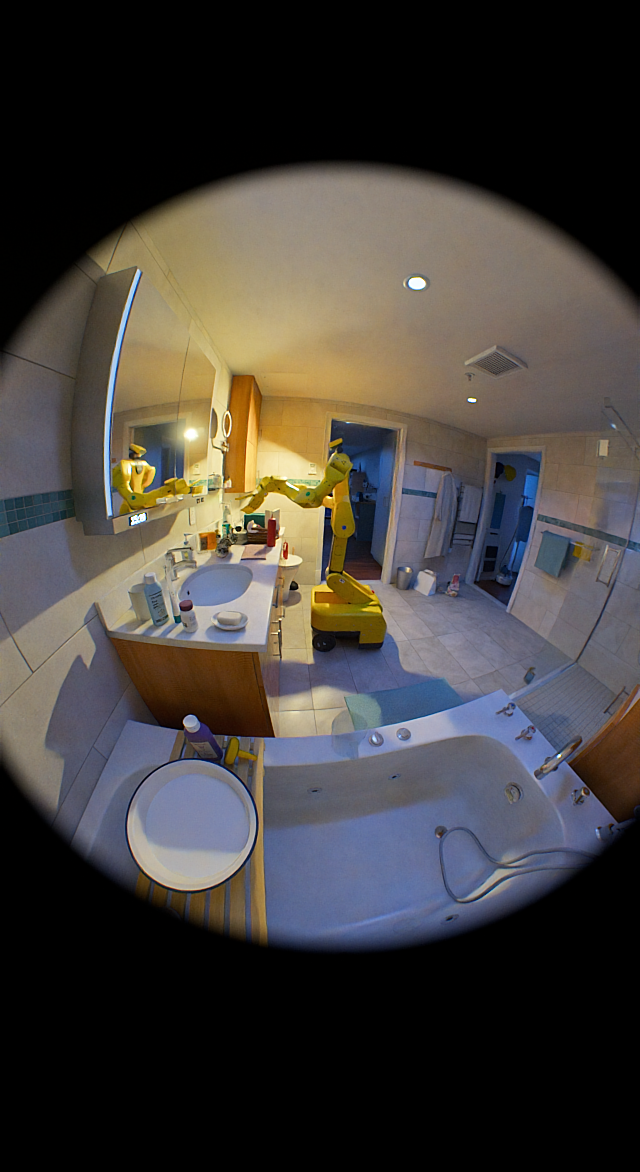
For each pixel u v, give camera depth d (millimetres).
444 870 316
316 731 1072
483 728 603
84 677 350
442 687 1397
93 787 227
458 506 2863
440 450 2652
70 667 310
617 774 217
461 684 1417
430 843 433
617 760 240
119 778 290
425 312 697
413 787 674
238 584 1130
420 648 1846
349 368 1456
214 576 1089
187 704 628
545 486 1883
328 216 249
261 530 1472
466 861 329
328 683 1443
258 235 300
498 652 1734
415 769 644
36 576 247
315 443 2383
